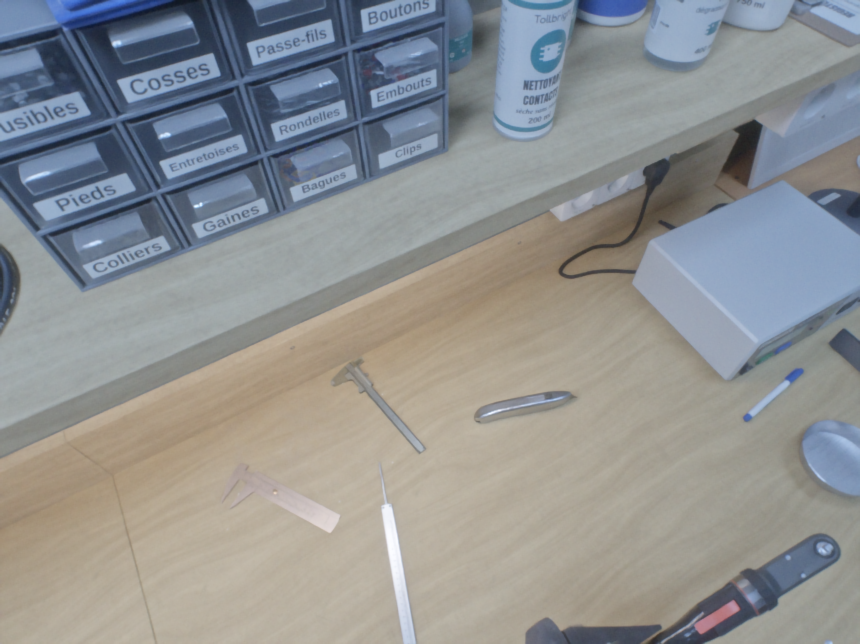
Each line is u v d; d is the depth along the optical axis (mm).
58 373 344
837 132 1179
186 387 750
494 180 442
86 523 766
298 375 865
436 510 771
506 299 980
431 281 869
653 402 862
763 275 850
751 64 533
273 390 859
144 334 361
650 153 476
